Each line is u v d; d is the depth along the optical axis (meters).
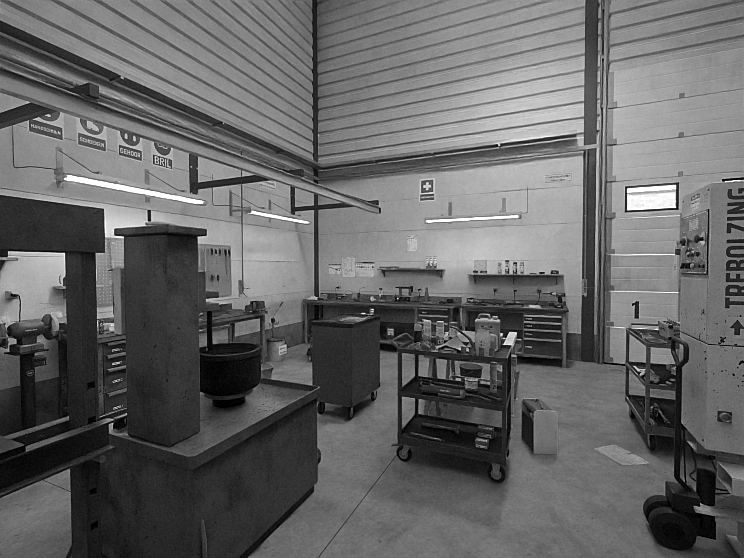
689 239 2.129
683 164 5.541
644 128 5.726
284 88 7.174
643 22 5.764
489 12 6.669
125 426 2.062
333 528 2.250
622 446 3.266
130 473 1.855
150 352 1.861
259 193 6.510
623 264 5.880
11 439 1.384
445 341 3.285
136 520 1.845
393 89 7.450
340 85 7.938
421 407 4.188
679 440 2.114
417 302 6.919
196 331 1.956
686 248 2.172
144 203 4.625
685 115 5.517
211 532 1.774
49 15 3.718
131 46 4.498
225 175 5.806
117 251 4.319
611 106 5.873
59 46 3.596
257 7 6.444
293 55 7.423
